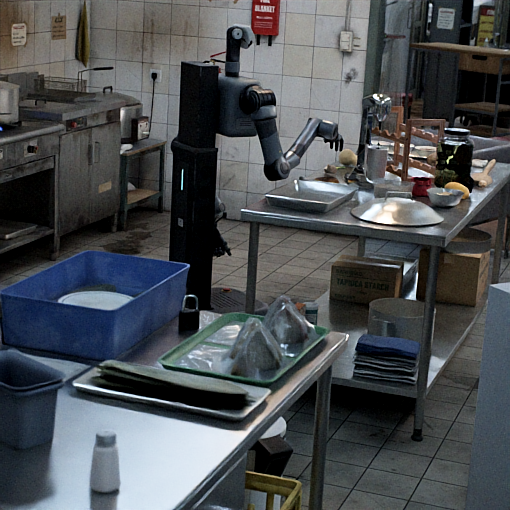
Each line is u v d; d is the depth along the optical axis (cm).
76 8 809.4
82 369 286.2
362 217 462.9
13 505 216.6
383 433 473.1
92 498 221.0
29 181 696.7
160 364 292.8
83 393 271.5
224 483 244.0
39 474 229.6
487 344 369.8
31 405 237.5
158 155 834.4
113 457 222.4
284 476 429.7
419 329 490.9
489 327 368.4
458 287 580.5
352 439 465.6
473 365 557.8
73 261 333.6
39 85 736.1
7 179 634.0
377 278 569.0
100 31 829.1
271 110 505.1
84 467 233.7
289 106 794.5
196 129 513.2
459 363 559.5
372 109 517.6
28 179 696.6
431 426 482.9
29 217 701.9
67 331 293.0
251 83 514.3
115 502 220.0
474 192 529.2
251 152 810.6
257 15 784.2
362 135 524.9
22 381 250.4
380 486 426.0
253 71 797.8
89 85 840.8
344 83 778.5
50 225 690.9
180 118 524.8
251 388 276.0
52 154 676.3
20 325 297.0
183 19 806.6
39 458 236.6
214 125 515.6
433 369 488.7
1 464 233.0
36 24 763.7
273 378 281.2
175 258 536.2
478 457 377.8
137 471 233.3
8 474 228.9
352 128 783.2
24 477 228.0
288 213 466.7
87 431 250.8
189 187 519.7
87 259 340.8
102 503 219.3
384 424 482.2
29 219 702.2
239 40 520.0
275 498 363.5
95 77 837.9
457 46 1151.9
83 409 262.3
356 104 778.8
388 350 468.6
